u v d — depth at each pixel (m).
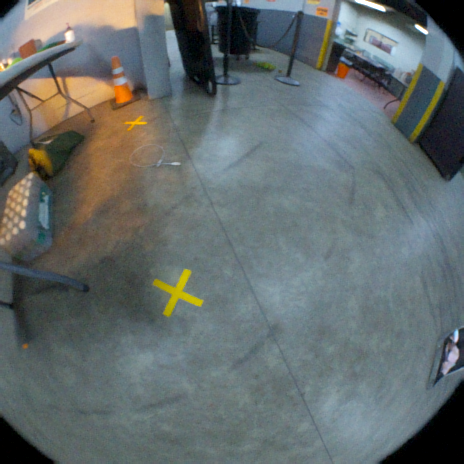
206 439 0.302
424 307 0.480
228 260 0.661
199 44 0.880
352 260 0.656
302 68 2.182
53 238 0.665
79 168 0.884
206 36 0.750
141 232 0.703
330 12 1.189
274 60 2.255
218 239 0.699
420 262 0.622
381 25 1.750
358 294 0.580
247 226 0.727
